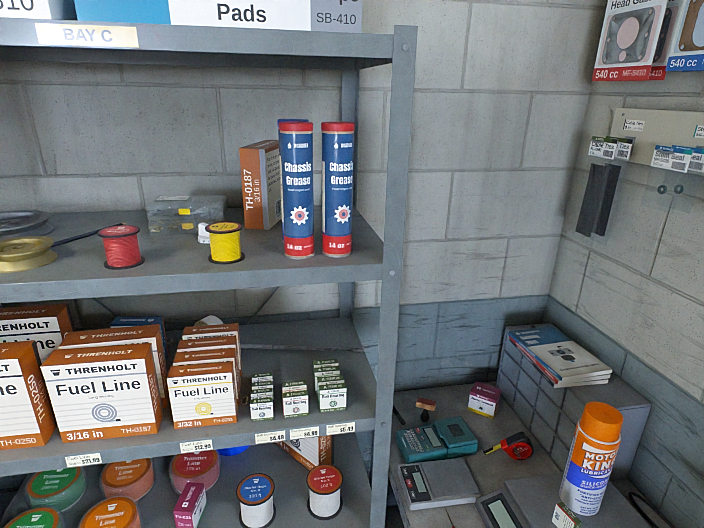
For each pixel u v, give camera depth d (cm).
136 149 103.8
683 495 98.4
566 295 133.7
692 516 96.5
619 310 113.6
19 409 77.8
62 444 81.7
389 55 65.0
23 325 87.4
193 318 122.3
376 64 85.7
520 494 100.3
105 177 104.8
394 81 66.2
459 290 135.4
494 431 128.7
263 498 101.0
